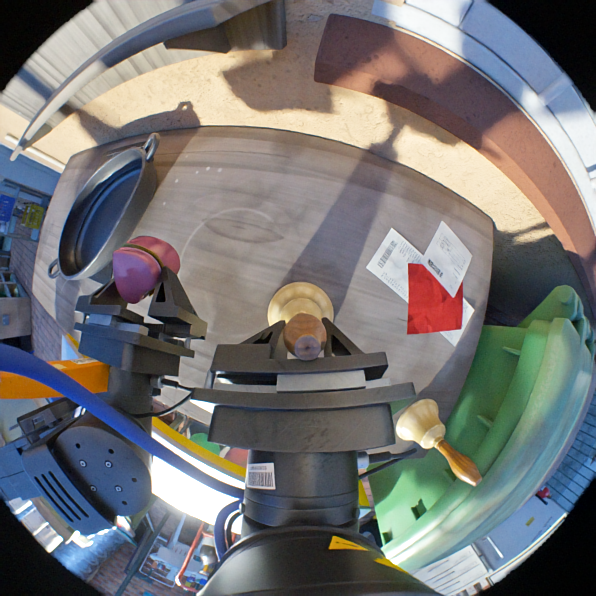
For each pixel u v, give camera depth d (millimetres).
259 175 245
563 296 98
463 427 221
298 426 69
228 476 287
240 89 167
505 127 65
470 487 120
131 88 126
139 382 110
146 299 252
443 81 67
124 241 228
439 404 238
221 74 138
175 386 124
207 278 248
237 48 90
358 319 242
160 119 221
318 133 238
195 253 249
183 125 246
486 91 51
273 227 245
